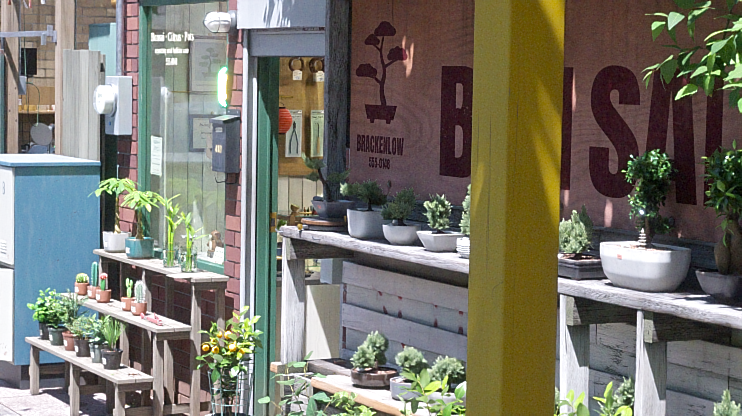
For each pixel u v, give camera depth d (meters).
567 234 5.518
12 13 11.179
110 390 8.914
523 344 2.366
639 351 5.021
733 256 4.858
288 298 7.055
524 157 2.343
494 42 2.349
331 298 8.790
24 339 9.496
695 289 5.252
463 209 6.345
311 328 8.748
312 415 6.350
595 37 5.626
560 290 5.354
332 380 6.713
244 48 8.322
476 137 2.393
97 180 9.626
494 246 2.359
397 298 6.872
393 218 6.413
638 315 5.021
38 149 14.038
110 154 10.016
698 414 5.247
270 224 8.434
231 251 8.500
